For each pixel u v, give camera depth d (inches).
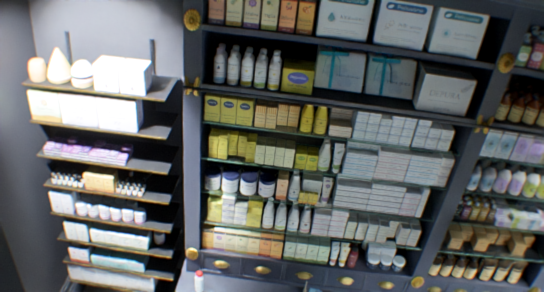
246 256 119.49
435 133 95.56
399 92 93.22
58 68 96.60
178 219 132.63
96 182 112.51
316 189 108.33
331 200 113.04
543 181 100.88
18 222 107.54
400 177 102.65
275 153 102.01
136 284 133.48
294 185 107.04
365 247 124.78
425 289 121.27
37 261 119.18
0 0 88.45
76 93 99.79
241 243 118.03
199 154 102.05
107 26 101.47
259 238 116.45
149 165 109.59
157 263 133.51
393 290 122.42
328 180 107.78
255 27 86.14
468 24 81.74
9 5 92.00
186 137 99.83
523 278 120.59
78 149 109.43
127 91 97.47
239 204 112.04
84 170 115.40
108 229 123.59
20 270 110.31
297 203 113.19
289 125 99.93
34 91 99.71
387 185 104.22
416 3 79.73
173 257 136.15
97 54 105.57
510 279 117.75
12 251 105.76
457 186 100.72
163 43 102.74
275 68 90.36
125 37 102.64
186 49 88.40
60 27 102.41
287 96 92.44
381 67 92.78
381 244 121.37
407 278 118.78
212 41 98.95
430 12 81.34
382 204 107.38
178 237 136.80
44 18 101.42
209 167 109.49
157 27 100.71
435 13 83.36
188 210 111.71
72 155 108.50
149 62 98.05
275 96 92.68
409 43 85.01
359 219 112.52
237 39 99.22
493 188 103.63
